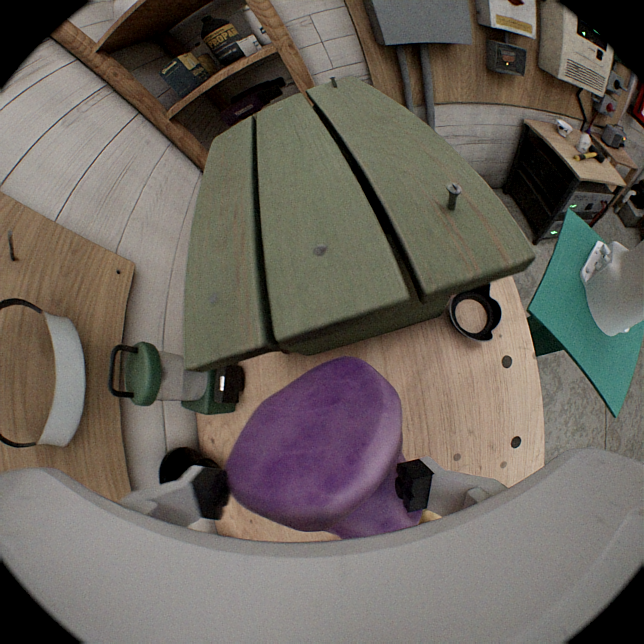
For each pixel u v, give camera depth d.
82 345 0.197
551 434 0.732
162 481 0.243
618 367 0.175
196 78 0.264
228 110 0.424
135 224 0.321
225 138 0.234
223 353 0.133
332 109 0.171
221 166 0.204
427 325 0.303
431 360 0.290
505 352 0.254
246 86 0.548
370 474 0.055
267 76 0.522
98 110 0.155
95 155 0.196
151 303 0.356
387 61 0.461
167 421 0.335
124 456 0.215
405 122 0.134
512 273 0.099
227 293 0.144
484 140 0.794
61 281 0.168
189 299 0.158
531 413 0.218
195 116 0.471
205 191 0.198
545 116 0.465
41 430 0.103
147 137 0.312
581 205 0.558
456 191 0.091
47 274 0.144
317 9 0.238
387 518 0.083
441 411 0.269
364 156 0.136
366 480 0.054
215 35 0.206
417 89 0.578
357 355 0.327
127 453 0.235
